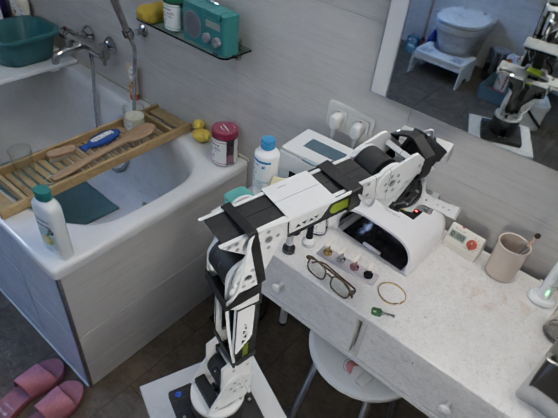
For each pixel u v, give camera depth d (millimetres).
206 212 1658
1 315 1807
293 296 1163
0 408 1520
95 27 1961
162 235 1529
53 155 1558
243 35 1451
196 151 1718
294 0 1275
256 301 682
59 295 1325
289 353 1795
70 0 1991
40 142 2371
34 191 1155
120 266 1443
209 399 804
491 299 1073
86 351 1512
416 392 1025
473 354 958
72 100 2190
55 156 1563
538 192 1084
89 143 1649
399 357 1009
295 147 1262
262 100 1525
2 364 1661
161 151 1872
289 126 1500
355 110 1301
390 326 992
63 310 1375
